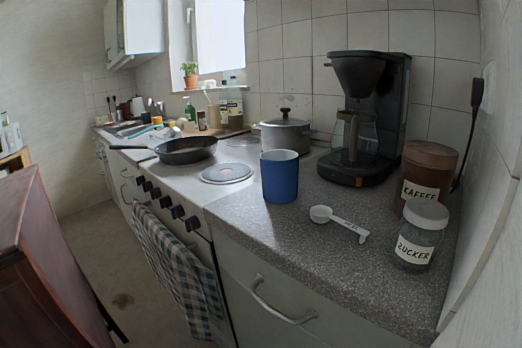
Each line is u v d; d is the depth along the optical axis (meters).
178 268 0.565
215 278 0.585
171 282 0.716
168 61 1.623
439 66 0.549
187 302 0.612
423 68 0.585
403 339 0.244
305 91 0.911
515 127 0.124
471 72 0.487
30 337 0.211
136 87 2.307
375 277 0.290
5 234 0.204
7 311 0.177
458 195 0.482
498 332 0.068
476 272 0.156
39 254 0.295
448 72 0.537
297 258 0.337
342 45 0.737
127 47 1.387
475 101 0.318
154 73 1.870
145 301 1.175
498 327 0.072
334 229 0.399
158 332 0.996
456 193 0.492
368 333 0.285
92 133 2.084
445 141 0.611
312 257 0.337
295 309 0.391
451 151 0.345
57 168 1.865
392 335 0.255
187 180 0.644
